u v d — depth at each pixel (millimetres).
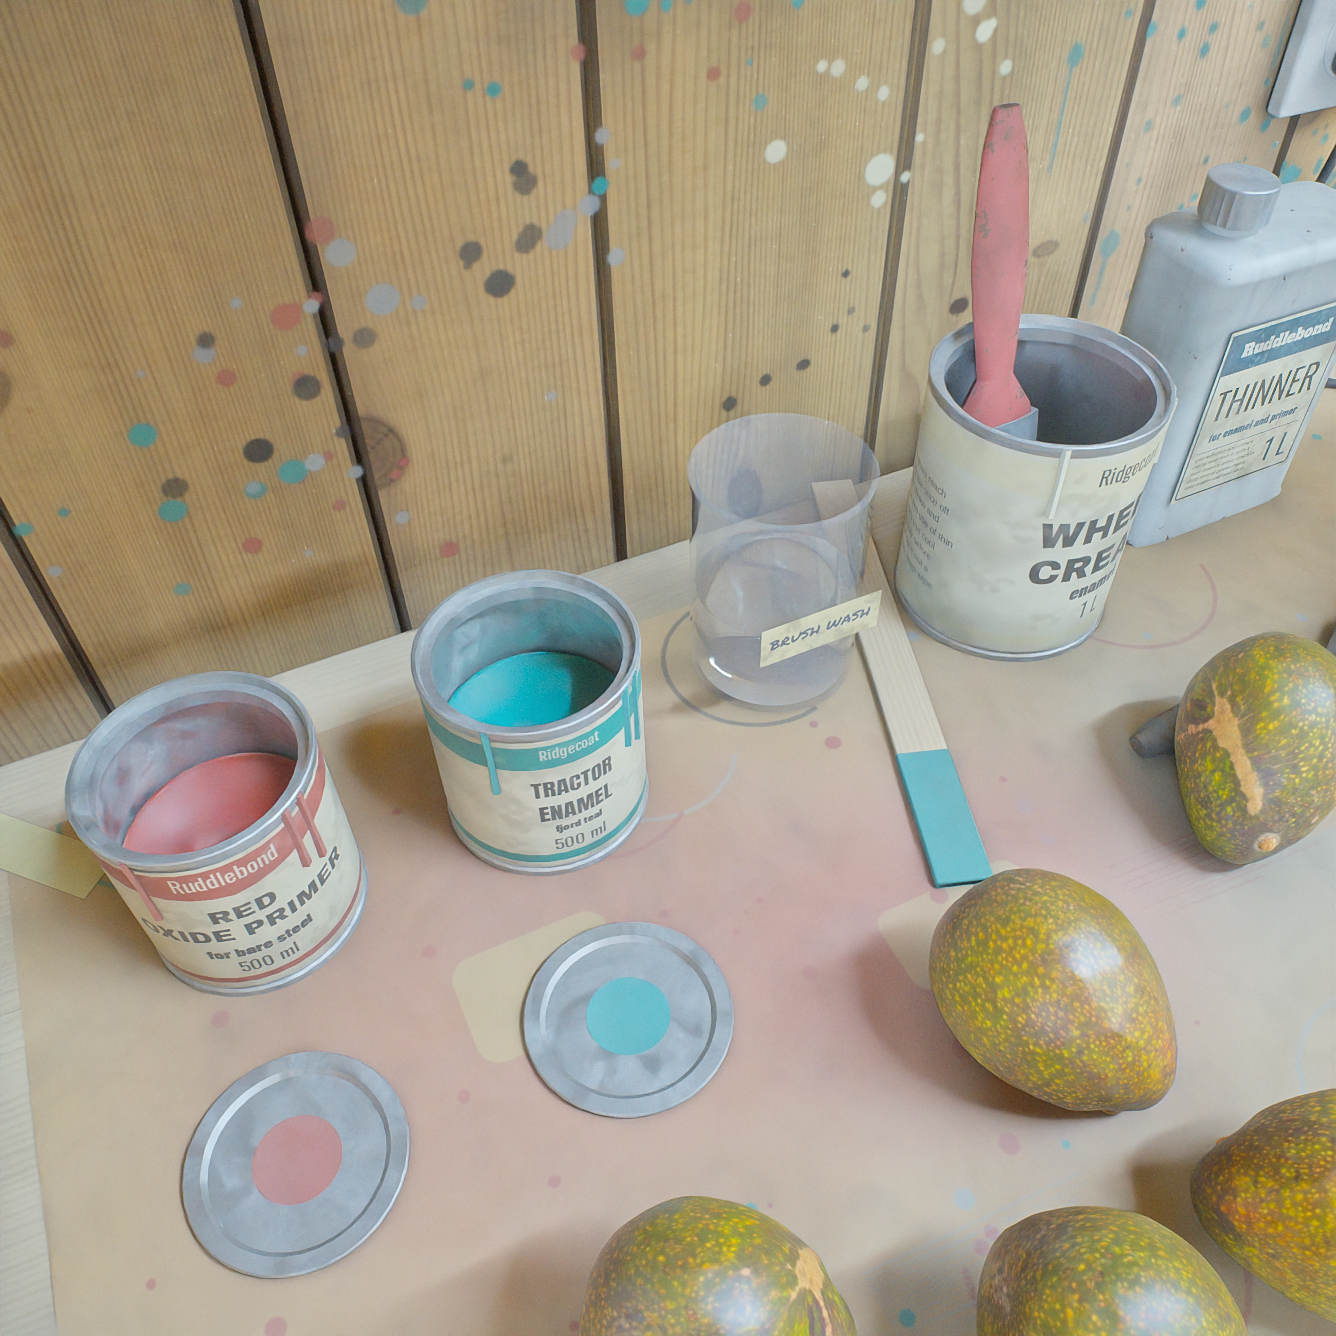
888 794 514
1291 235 522
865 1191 398
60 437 468
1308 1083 419
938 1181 399
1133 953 384
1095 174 617
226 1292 379
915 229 590
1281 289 525
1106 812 505
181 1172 406
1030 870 406
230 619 567
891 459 700
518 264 508
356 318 492
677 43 472
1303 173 689
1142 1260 306
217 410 491
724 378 603
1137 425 540
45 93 385
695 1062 430
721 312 574
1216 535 629
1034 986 377
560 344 545
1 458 463
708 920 473
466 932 471
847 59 510
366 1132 414
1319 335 560
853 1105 419
